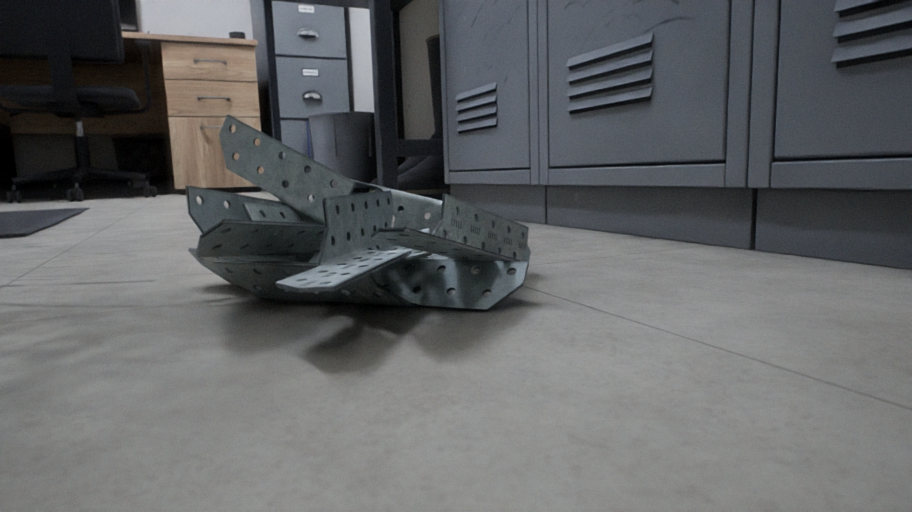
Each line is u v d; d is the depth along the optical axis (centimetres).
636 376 19.6
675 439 15.0
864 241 38.9
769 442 14.7
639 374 19.7
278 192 37.1
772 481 12.9
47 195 310.4
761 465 13.6
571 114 65.3
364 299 31.2
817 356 21.0
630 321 26.5
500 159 81.1
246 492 13.1
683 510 11.9
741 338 23.4
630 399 17.6
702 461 13.8
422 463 14.2
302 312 30.3
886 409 16.4
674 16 50.7
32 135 304.9
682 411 16.7
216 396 19.0
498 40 78.7
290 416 17.2
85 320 30.1
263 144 37.2
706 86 48.2
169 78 268.2
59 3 220.5
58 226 97.8
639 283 35.0
